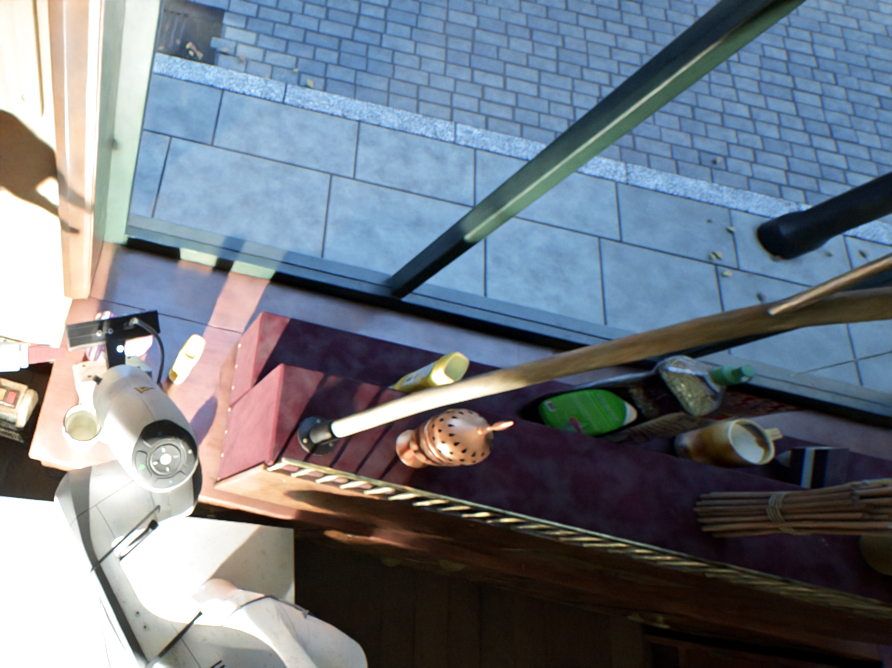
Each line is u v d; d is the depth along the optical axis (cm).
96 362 59.6
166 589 99.3
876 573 67.2
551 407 79.9
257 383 83.8
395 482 66.8
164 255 105.0
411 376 78.7
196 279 103.8
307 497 78.5
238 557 101.8
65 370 96.4
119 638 44.4
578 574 88.5
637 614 115.1
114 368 49.2
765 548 67.3
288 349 86.0
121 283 102.5
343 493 69.5
